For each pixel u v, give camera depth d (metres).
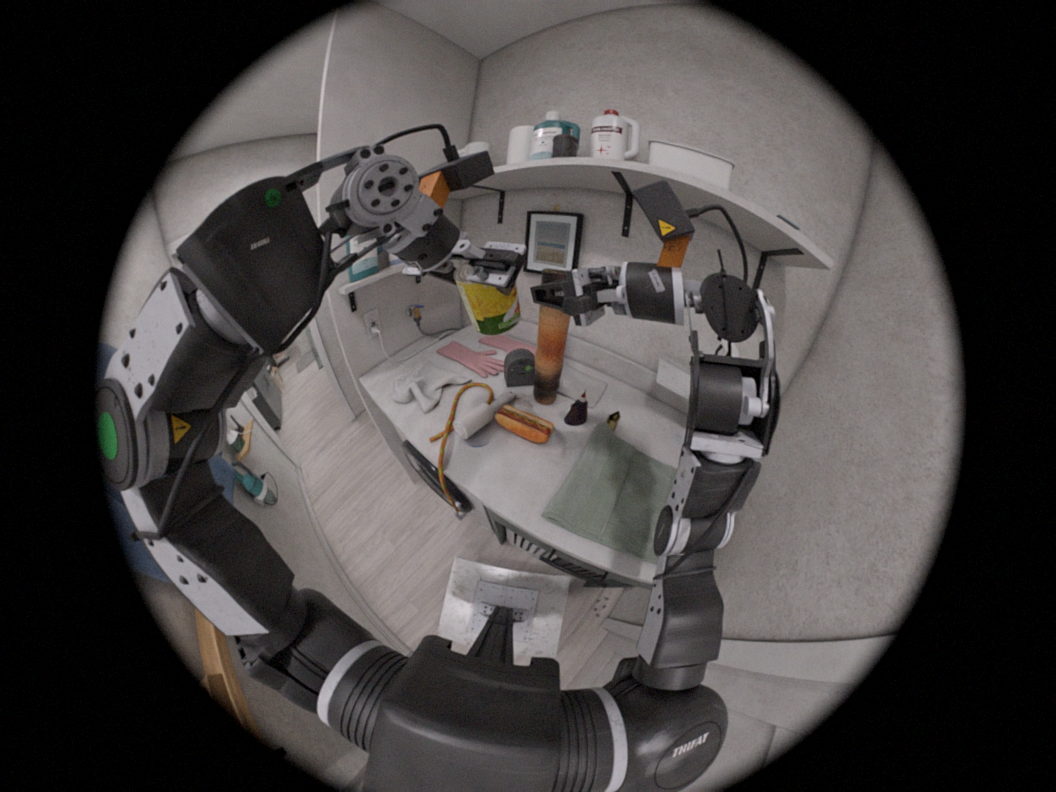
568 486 0.437
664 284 0.124
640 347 0.689
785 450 0.274
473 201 0.629
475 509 0.867
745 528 0.314
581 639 0.571
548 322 0.488
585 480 0.460
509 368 0.660
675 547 0.126
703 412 0.123
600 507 0.423
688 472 0.136
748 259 0.258
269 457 0.576
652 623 0.081
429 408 0.603
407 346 0.882
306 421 1.440
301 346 2.344
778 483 0.257
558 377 0.602
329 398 1.755
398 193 0.065
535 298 0.209
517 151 0.314
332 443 1.353
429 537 1.030
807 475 0.148
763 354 0.091
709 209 0.069
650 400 0.723
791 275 0.163
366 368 0.720
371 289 0.576
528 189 0.509
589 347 0.791
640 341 0.676
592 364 0.825
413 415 0.592
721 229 0.265
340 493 1.052
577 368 0.822
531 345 0.921
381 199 0.059
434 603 0.692
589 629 0.623
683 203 0.258
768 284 0.247
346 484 1.127
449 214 0.651
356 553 0.767
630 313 0.164
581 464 0.479
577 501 0.421
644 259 0.499
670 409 0.696
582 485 0.450
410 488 1.259
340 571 0.582
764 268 0.229
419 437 0.539
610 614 0.678
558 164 0.262
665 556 0.136
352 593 0.499
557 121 0.185
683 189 0.188
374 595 0.593
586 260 0.612
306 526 0.604
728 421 0.109
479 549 1.033
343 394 1.402
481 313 0.269
